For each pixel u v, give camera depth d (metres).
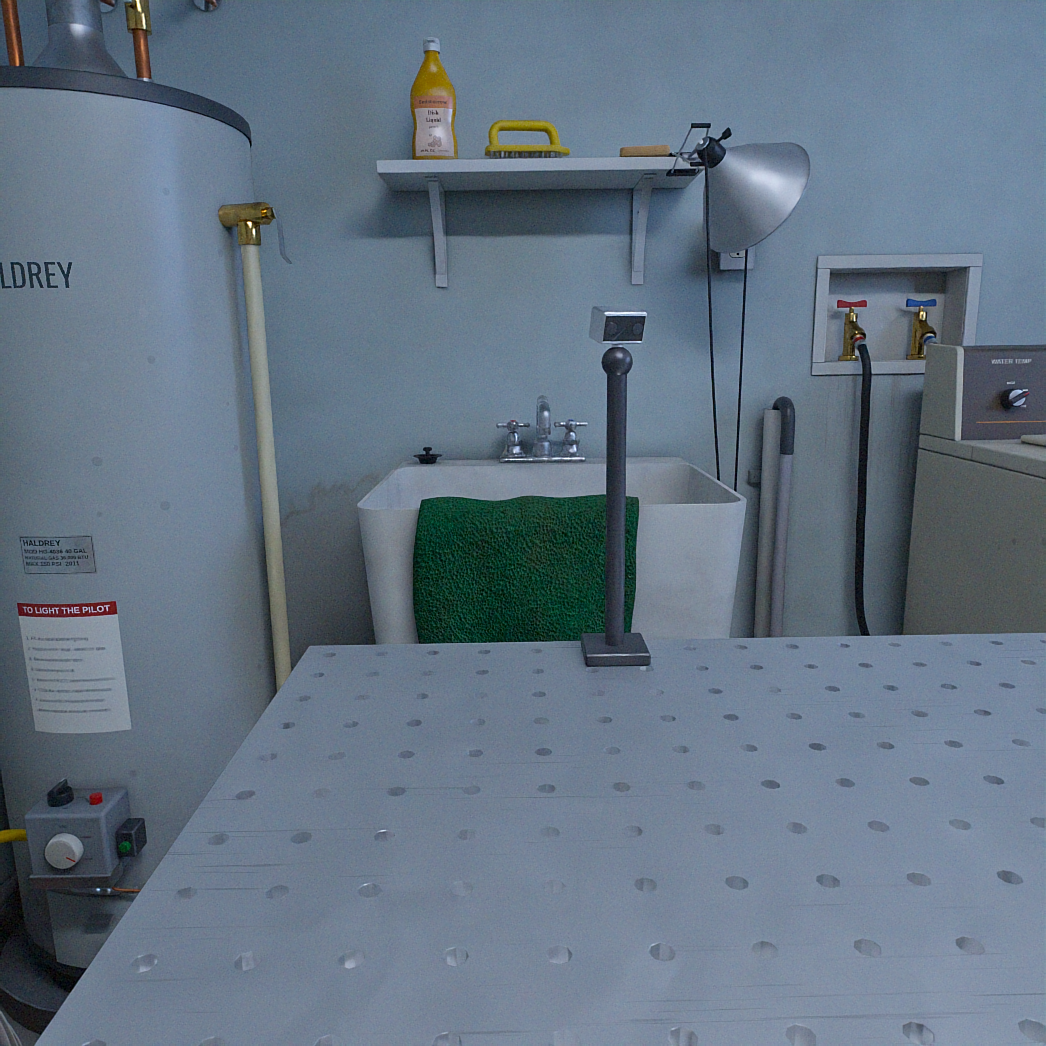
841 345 1.833
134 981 0.385
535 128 1.556
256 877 0.460
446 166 1.499
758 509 1.822
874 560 1.849
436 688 0.715
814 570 1.853
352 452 1.787
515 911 0.429
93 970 0.392
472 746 0.609
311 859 0.476
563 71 1.635
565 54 1.628
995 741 0.605
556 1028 0.355
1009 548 1.359
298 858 0.477
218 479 1.317
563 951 0.405
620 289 1.722
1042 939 0.404
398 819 0.515
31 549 1.223
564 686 0.715
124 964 0.396
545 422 1.544
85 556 1.228
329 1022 0.360
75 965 1.372
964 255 1.709
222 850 0.486
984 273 1.723
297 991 0.378
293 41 1.618
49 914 1.374
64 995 1.429
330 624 1.867
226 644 1.362
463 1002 0.370
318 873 0.463
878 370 1.756
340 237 1.695
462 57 1.627
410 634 1.276
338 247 1.699
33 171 1.116
